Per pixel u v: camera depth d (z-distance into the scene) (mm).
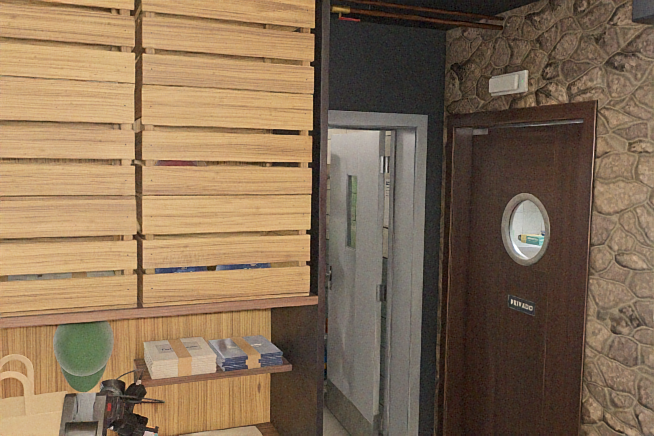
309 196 1796
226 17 1658
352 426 4193
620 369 2413
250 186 1725
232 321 2193
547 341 2931
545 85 2763
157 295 1654
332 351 4573
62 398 1738
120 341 2055
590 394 2555
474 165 3431
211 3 1640
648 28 2271
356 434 4124
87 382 2013
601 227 2487
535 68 2819
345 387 4318
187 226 1668
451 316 3494
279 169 1752
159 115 1619
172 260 1661
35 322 1537
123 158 1595
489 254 3322
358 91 3300
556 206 2861
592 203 2522
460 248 3478
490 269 3317
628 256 2370
